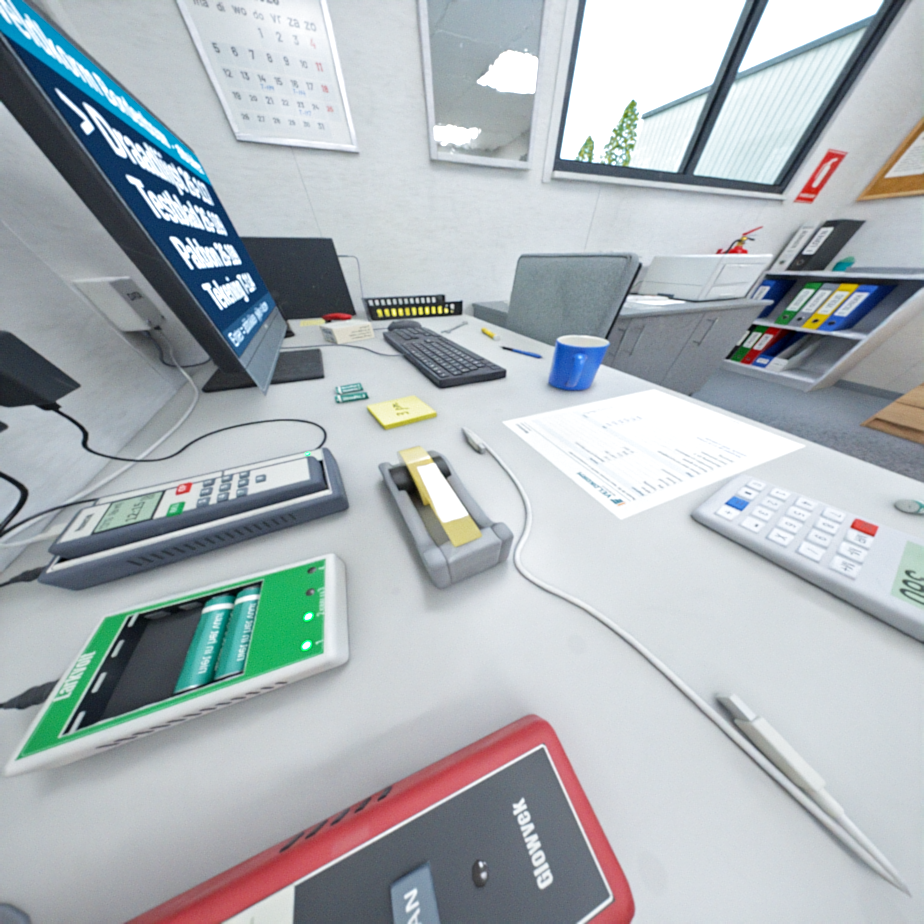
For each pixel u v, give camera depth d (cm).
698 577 19.9
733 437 35.0
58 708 12.2
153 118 35.1
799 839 10.9
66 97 19.8
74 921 9.6
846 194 174.2
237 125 77.4
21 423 25.1
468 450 32.9
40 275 32.1
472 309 141.0
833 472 29.4
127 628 15.1
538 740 11.0
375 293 120.2
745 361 224.8
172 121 73.8
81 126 20.2
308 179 89.7
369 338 77.9
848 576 18.3
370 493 27.0
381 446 33.7
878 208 166.4
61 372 20.8
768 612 17.9
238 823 11.3
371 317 97.6
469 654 16.1
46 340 30.0
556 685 14.9
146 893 10.0
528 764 10.5
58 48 21.1
